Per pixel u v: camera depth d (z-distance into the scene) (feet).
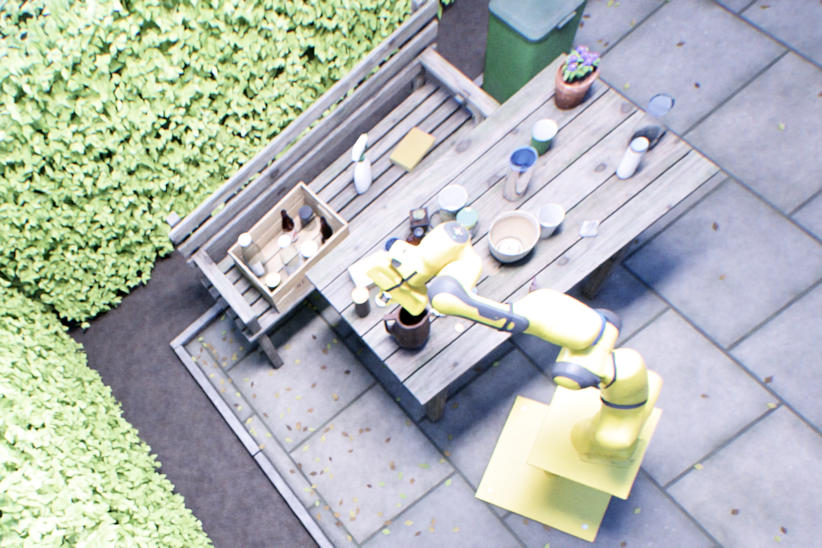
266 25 7.673
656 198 5.965
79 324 10.292
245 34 7.763
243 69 8.032
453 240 4.235
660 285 8.040
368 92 7.346
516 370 8.391
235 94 8.305
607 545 7.679
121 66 7.231
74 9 6.281
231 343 9.784
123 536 6.575
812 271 7.553
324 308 9.411
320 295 9.470
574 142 6.302
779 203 7.795
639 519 7.626
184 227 7.295
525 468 8.090
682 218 8.108
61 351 8.710
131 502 6.857
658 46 8.612
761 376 7.513
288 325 9.541
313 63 8.989
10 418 5.270
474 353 6.219
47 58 6.552
